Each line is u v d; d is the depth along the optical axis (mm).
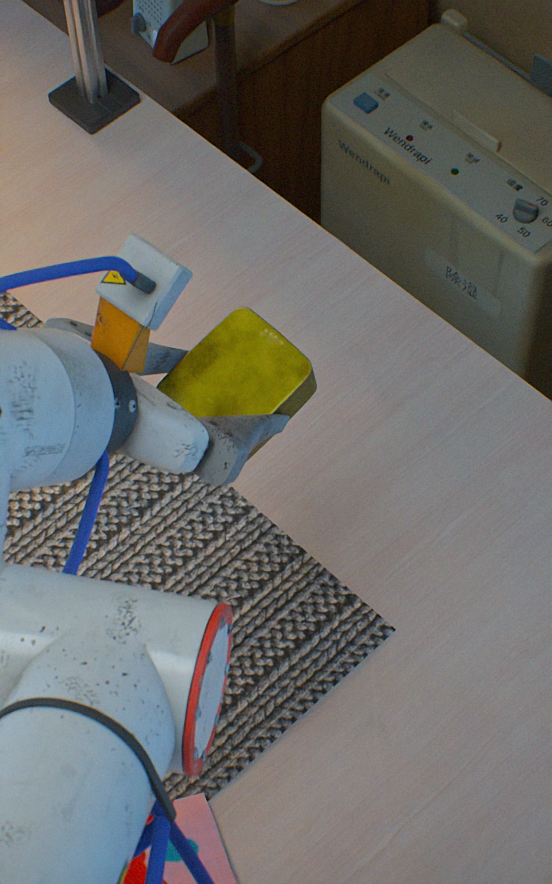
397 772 1154
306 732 1171
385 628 1215
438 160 1811
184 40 1830
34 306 1385
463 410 1322
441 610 1224
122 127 1498
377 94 1868
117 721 682
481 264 1814
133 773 673
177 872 1099
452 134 1833
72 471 815
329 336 1364
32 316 1378
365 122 1844
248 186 1457
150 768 683
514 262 1763
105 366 845
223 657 772
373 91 1870
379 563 1246
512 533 1259
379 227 1934
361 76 1890
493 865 1117
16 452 756
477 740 1167
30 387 760
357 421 1317
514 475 1288
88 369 807
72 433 791
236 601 1229
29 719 674
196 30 1830
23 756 653
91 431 805
